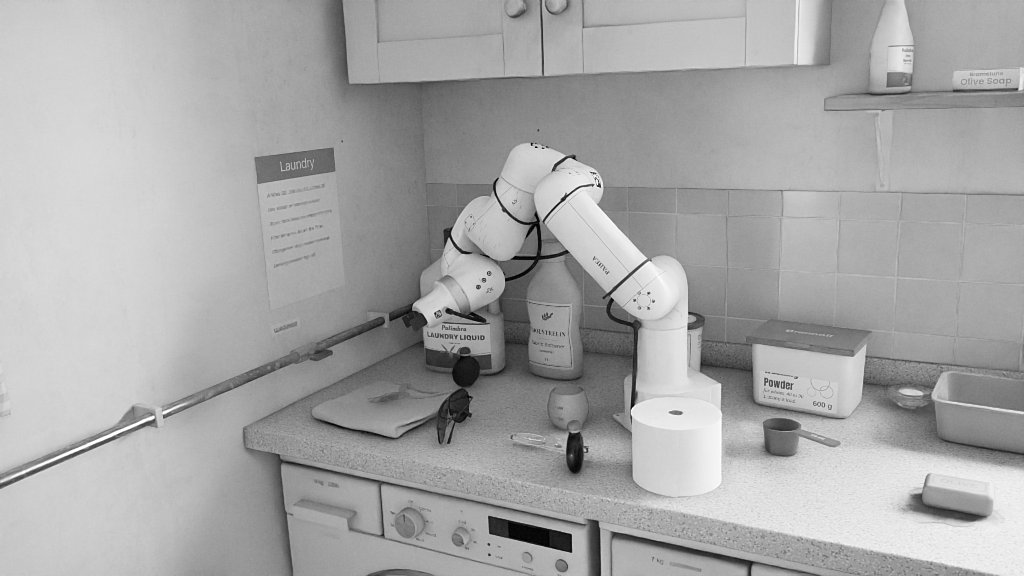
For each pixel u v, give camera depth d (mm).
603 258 1279
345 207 1722
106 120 1239
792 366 1464
